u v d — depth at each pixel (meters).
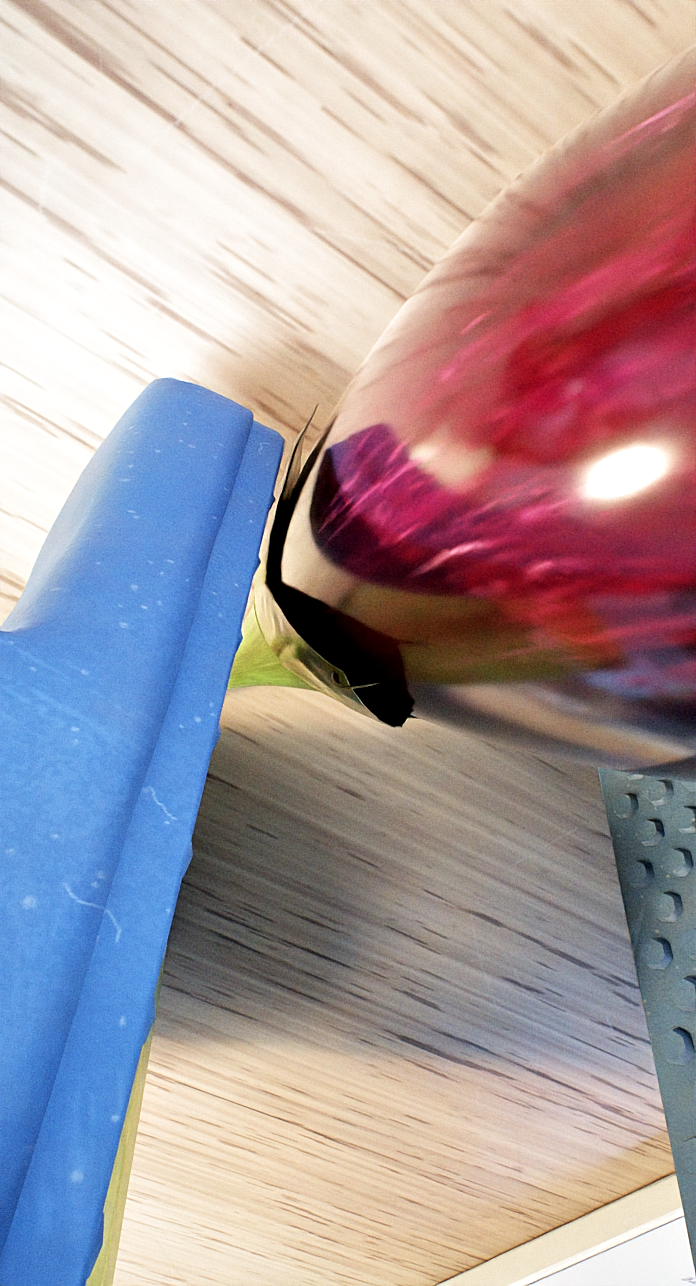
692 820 0.076
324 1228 0.187
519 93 0.074
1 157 0.077
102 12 0.071
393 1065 0.153
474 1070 0.154
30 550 0.098
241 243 0.081
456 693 0.058
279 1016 0.146
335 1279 0.200
